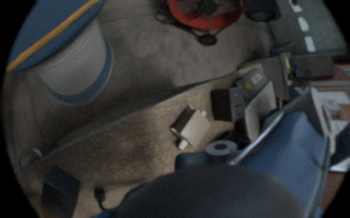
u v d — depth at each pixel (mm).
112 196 162
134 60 1003
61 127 678
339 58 1487
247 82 318
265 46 2654
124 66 961
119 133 177
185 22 1142
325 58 1124
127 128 184
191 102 245
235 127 324
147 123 201
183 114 233
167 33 1158
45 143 575
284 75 1165
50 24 112
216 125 283
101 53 550
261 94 328
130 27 957
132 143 187
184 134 202
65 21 144
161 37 1126
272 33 3428
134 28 978
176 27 1211
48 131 602
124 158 179
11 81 324
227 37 1679
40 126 555
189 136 207
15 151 333
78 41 282
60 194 86
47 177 77
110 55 735
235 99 238
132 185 183
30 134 480
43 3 60
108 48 719
